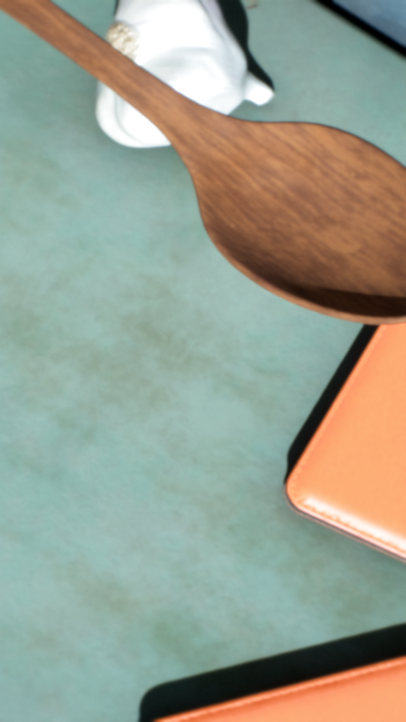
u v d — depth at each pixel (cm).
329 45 74.0
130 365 70.6
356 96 73.5
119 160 72.5
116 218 71.9
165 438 70.0
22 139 72.5
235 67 69.3
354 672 66.9
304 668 68.3
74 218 71.9
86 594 68.5
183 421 70.2
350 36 74.2
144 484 69.6
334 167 38.7
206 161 39.0
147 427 70.1
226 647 68.3
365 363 69.5
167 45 68.5
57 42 39.2
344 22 74.3
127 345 70.8
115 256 71.6
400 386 69.1
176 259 71.7
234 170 39.2
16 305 71.0
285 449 70.1
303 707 66.3
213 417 70.3
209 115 38.9
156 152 72.6
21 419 69.9
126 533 69.1
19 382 70.3
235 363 70.8
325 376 70.9
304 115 73.3
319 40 74.1
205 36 68.6
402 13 73.0
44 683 67.7
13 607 68.3
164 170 72.5
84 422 70.0
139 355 70.7
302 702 66.3
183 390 70.5
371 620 68.8
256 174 39.2
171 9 68.2
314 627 68.6
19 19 39.3
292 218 39.0
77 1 73.9
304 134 38.7
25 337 70.7
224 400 70.5
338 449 68.5
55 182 72.2
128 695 67.8
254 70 73.6
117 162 72.5
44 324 70.8
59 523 69.1
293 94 73.4
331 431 68.7
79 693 67.7
